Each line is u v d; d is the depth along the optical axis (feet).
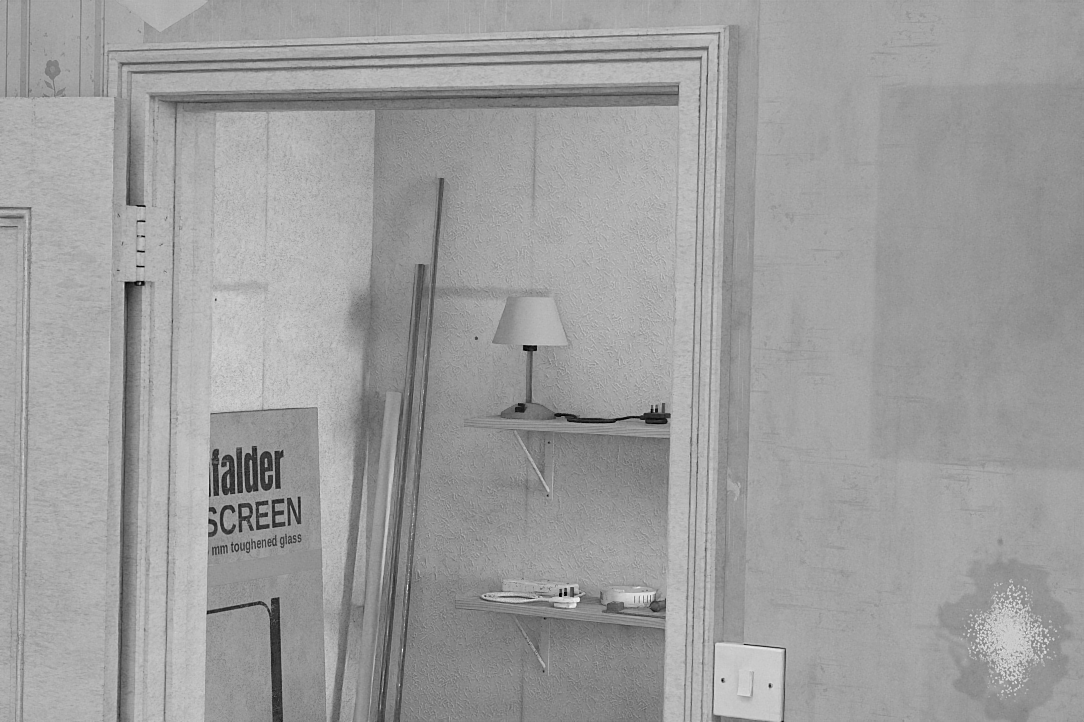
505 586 18.460
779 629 9.485
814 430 9.399
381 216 19.211
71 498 10.769
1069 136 8.894
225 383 17.622
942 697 9.169
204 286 11.306
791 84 9.419
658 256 18.041
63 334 10.764
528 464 18.608
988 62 9.037
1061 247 8.916
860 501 9.313
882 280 9.253
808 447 9.412
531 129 18.542
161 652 11.125
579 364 18.379
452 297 18.909
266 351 18.053
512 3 10.064
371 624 18.889
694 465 9.627
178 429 11.108
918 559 9.204
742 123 9.573
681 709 9.695
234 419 17.389
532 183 18.546
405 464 18.861
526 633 18.644
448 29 10.215
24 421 10.851
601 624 18.329
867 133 9.272
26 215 10.820
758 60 9.535
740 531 9.609
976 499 9.090
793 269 9.429
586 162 18.318
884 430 9.260
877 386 9.271
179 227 11.071
